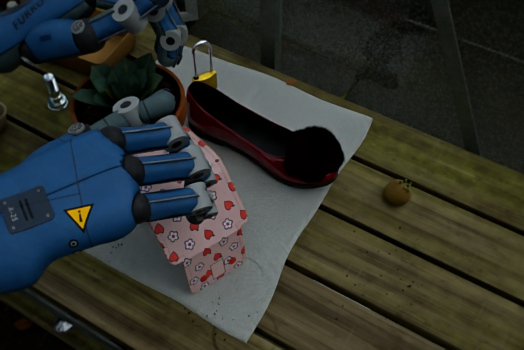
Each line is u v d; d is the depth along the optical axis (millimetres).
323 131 895
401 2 2428
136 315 834
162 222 784
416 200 931
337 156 890
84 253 888
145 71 872
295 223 911
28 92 1065
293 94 1054
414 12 2394
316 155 892
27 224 593
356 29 2344
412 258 876
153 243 894
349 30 2342
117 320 830
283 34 2334
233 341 811
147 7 739
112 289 855
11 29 771
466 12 2391
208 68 1091
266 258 879
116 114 680
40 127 1021
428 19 2371
